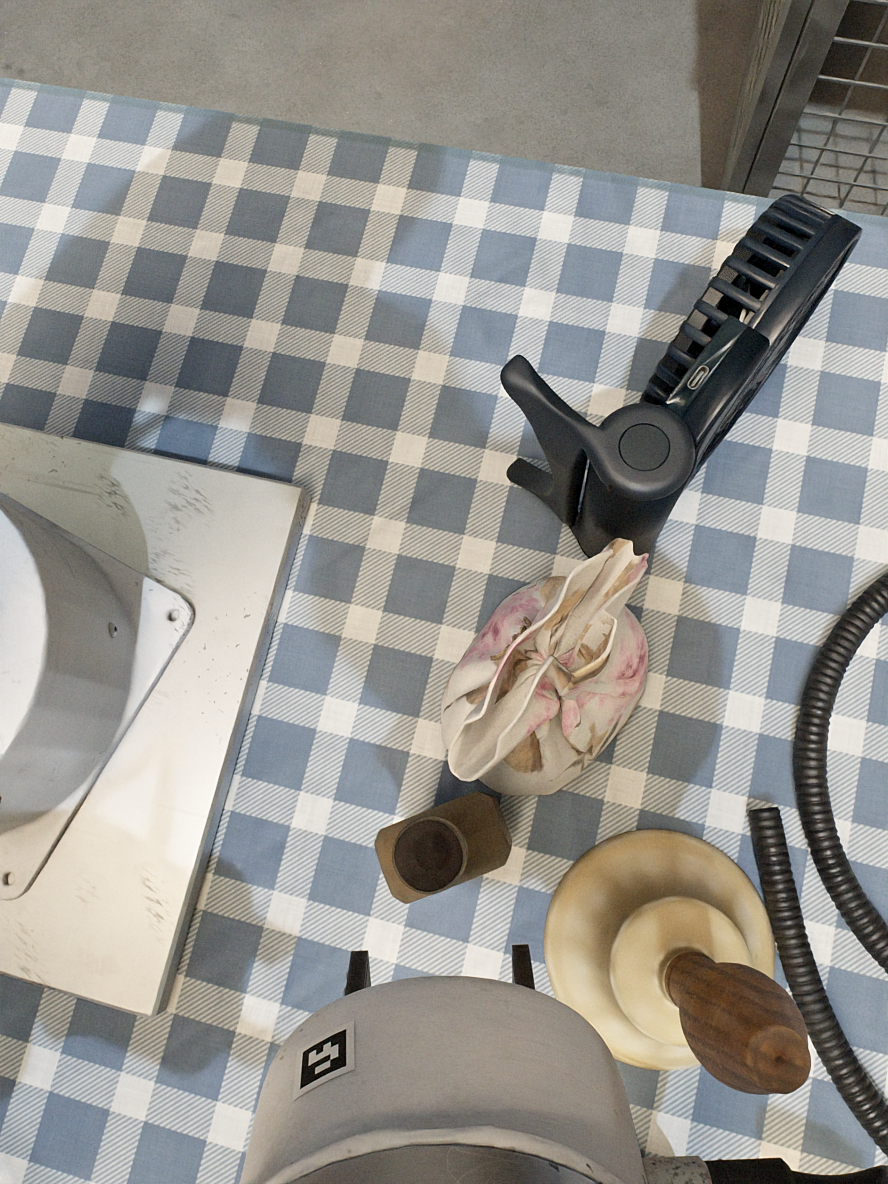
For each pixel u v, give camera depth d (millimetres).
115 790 353
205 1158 334
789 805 346
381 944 346
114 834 349
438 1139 136
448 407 392
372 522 383
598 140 1337
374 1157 135
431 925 346
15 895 342
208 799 350
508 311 400
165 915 341
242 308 410
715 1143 322
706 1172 166
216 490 378
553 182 413
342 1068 170
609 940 298
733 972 212
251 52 1419
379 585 377
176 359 407
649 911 291
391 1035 174
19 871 344
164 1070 342
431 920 346
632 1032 311
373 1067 168
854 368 382
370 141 425
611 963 290
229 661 361
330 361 401
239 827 360
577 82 1362
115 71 1431
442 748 360
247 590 367
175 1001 347
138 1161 335
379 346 401
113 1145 337
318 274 411
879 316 386
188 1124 337
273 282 412
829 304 389
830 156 1302
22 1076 345
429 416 392
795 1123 322
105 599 346
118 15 1455
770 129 1025
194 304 413
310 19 1425
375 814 357
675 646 362
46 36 1457
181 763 353
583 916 326
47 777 319
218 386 403
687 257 399
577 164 1331
